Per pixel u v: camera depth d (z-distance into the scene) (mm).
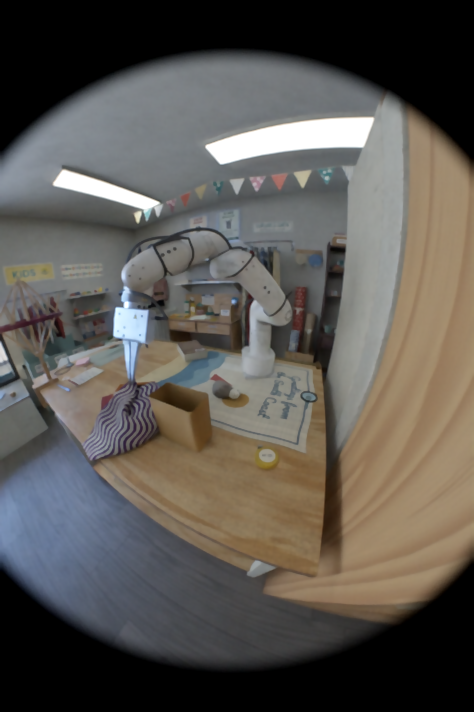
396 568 73
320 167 990
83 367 727
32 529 524
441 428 93
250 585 509
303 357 1927
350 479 242
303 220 1609
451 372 93
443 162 64
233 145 814
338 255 1621
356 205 358
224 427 427
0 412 879
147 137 668
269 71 298
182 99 438
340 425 389
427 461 97
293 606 406
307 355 1898
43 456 1017
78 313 1911
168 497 256
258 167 1109
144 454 339
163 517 682
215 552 549
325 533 243
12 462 862
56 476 898
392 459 150
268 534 202
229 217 1901
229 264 386
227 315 1973
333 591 127
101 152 683
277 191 1523
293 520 219
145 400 416
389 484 138
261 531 207
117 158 792
